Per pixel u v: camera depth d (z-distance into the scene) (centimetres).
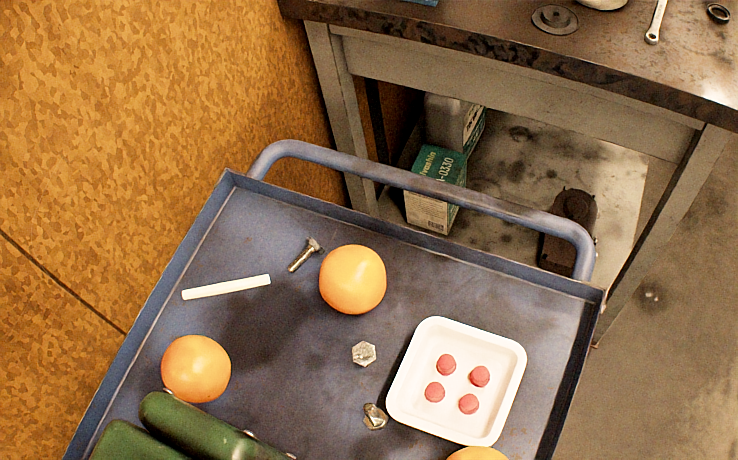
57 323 55.0
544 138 143.5
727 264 139.1
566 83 70.4
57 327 55.1
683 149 73.1
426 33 70.8
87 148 53.0
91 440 55.4
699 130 67.0
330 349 58.7
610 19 66.4
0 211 44.3
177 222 71.6
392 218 136.5
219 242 66.9
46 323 53.3
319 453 53.1
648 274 141.5
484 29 67.2
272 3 75.8
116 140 56.7
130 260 64.6
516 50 66.7
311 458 52.9
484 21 68.0
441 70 82.5
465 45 69.7
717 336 129.4
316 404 55.7
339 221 66.4
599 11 67.3
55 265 52.9
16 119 43.3
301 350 58.9
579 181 135.7
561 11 66.5
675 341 130.9
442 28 68.9
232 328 61.0
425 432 53.1
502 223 132.4
